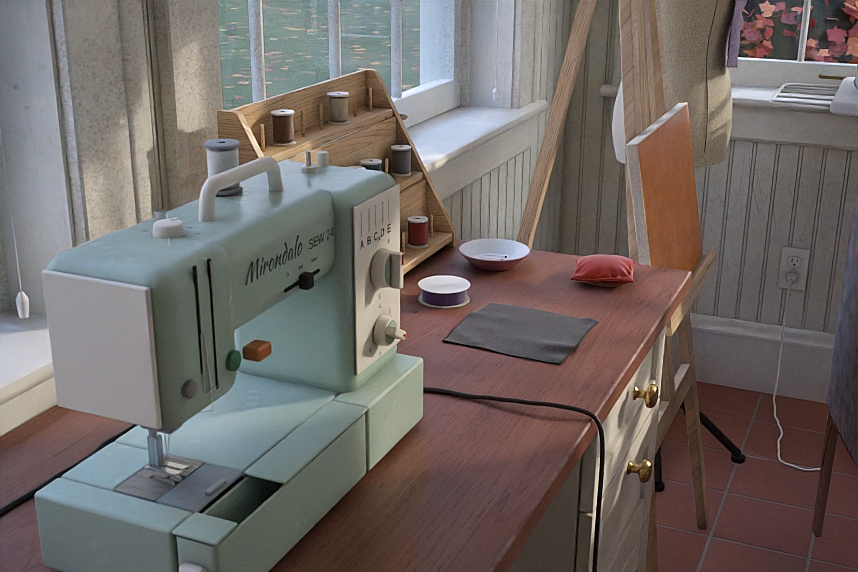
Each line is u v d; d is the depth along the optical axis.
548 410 1.198
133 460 0.929
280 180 0.986
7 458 1.092
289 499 0.909
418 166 1.732
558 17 2.809
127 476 0.903
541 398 1.227
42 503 0.877
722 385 3.043
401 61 2.302
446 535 0.964
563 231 3.108
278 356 1.070
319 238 0.977
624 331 1.416
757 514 2.412
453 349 1.357
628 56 1.773
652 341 1.430
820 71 2.818
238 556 0.845
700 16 2.279
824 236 2.819
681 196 1.994
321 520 0.986
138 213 1.332
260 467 0.919
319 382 1.060
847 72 2.792
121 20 1.255
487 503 1.015
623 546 1.614
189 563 0.826
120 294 0.777
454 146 2.200
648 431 1.669
